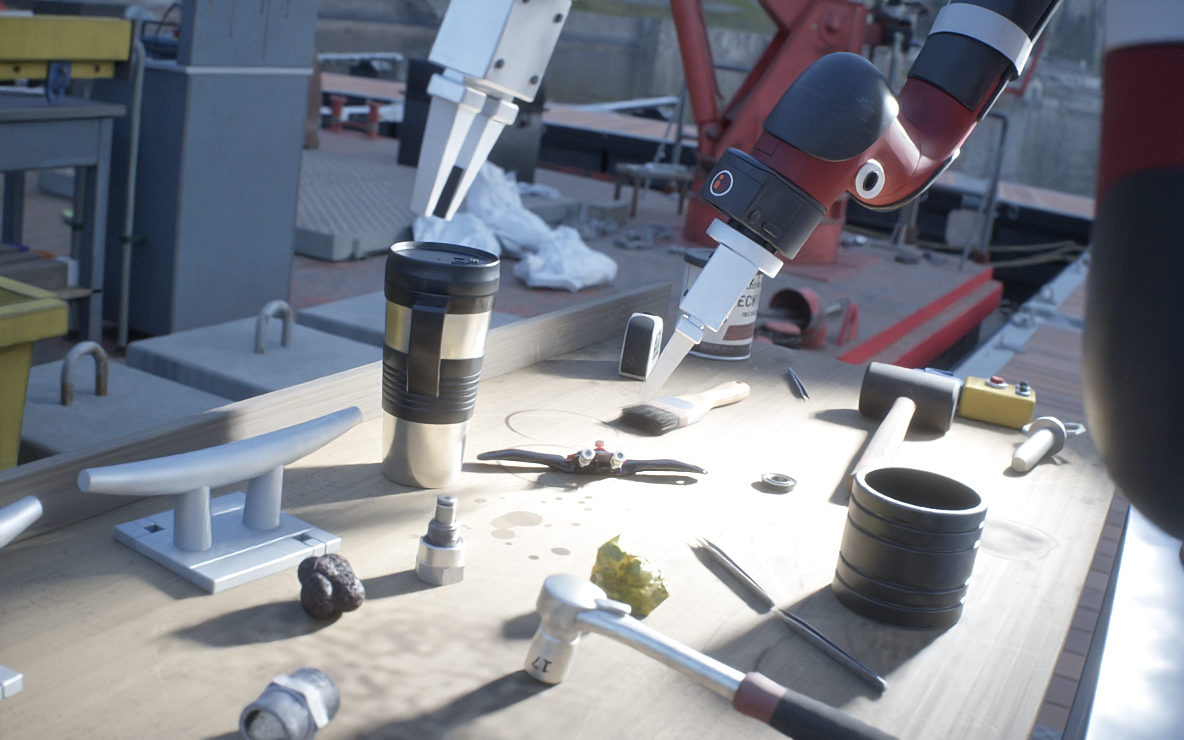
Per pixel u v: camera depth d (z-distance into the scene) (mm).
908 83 1209
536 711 750
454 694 756
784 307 5422
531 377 1439
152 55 4004
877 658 872
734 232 1095
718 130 7470
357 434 1179
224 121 3982
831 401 1509
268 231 4308
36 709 665
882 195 1171
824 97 1069
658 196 9543
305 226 5837
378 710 726
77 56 3485
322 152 8492
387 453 1075
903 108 1200
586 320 1590
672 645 754
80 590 807
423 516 1015
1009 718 806
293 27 4157
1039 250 13622
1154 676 913
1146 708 861
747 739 748
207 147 3943
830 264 7491
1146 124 406
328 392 1150
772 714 724
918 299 6898
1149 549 1184
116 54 3615
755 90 7294
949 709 810
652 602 893
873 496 921
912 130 1153
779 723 722
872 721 785
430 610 859
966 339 8255
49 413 2278
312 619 822
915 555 908
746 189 1065
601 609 768
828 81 1072
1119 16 418
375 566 913
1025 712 816
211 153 3966
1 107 3319
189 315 4057
